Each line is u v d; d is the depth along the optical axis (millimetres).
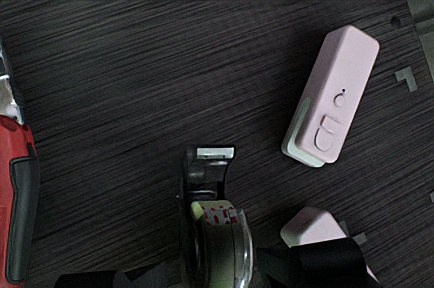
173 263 295
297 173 322
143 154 289
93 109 280
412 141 353
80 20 278
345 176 334
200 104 301
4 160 241
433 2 755
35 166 251
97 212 280
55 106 273
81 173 278
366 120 340
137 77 288
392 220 347
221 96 305
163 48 294
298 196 322
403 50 351
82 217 278
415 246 353
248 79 311
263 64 315
